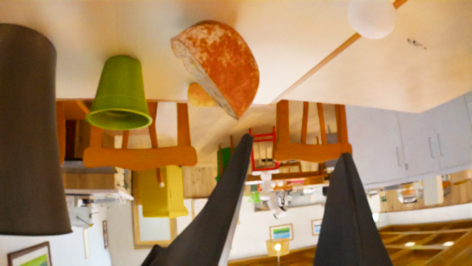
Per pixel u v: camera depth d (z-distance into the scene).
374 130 2.374
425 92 0.746
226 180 0.063
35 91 0.308
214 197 0.059
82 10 0.307
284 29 0.411
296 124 3.955
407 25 0.403
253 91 0.402
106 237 5.458
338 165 0.076
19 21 0.283
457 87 0.695
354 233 0.055
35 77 0.310
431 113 1.746
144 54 0.449
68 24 0.327
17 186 0.255
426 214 7.176
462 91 0.731
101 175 2.488
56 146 0.348
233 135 4.334
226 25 0.354
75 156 1.784
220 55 0.349
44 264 1.735
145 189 5.821
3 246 1.142
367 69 0.590
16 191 0.252
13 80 0.275
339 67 0.579
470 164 1.376
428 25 0.392
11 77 0.273
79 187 2.382
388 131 2.205
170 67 0.506
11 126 0.264
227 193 0.060
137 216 6.314
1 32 0.269
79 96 0.580
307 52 0.486
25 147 0.278
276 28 0.408
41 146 0.305
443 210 6.511
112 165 0.925
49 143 0.325
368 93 0.747
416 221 7.554
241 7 0.353
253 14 0.370
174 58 0.475
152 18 0.356
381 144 2.286
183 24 0.380
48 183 0.304
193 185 6.851
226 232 0.053
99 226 4.794
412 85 0.688
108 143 2.585
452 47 0.456
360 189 0.064
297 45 0.461
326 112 3.465
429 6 0.337
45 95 0.330
